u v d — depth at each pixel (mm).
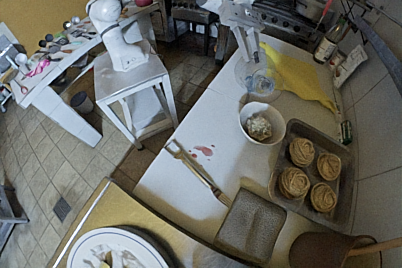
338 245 158
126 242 224
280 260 258
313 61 636
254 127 391
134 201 304
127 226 276
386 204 163
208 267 236
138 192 351
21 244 739
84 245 210
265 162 386
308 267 183
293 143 383
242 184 359
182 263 241
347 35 552
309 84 496
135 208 297
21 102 554
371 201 207
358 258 149
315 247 200
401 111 191
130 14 965
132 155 1260
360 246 147
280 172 368
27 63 763
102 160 1232
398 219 121
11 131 1401
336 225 243
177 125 1213
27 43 1428
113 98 688
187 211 330
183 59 1909
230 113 466
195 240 266
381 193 189
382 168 213
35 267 662
